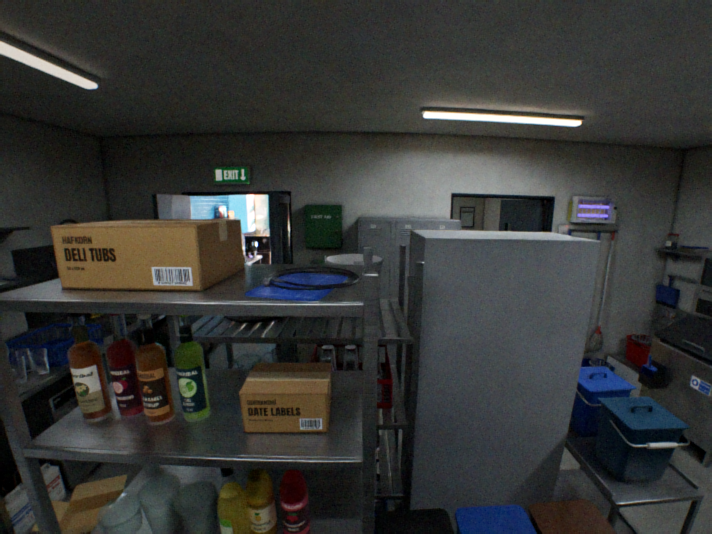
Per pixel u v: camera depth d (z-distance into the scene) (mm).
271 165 3047
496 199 4805
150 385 790
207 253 732
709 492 2026
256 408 789
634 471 1340
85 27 1091
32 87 1630
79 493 1892
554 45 1236
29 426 1889
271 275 880
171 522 936
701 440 2251
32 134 2267
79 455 708
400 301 1776
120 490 1956
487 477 1587
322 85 1781
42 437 740
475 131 2856
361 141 3022
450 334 1413
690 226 3057
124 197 3067
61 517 1733
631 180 3149
